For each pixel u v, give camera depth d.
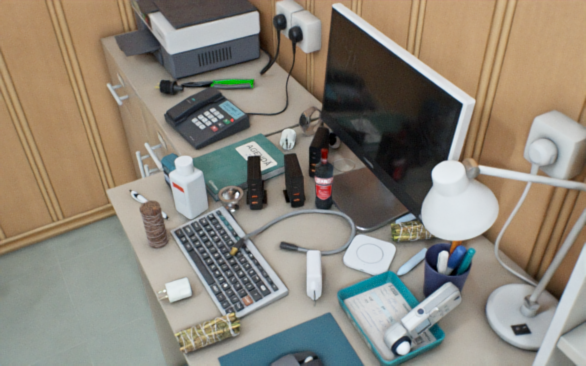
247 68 1.787
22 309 2.045
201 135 1.485
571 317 0.777
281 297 1.105
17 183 2.123
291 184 1.249
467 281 1.131
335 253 1.192
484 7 1.024
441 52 1.162
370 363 0.998
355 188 1.328
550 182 0.836
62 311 2.034
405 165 1.125
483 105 1.112
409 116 1.075
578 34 0.876
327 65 1.314
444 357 1.005
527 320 1.033
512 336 1.014
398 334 0.987
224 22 1.690
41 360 1.887
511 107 1.047
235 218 1.278
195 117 1.541
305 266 1.166
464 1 1.061
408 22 1.223
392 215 1.257
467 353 1.010
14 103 1.952
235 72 1.769
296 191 1.265
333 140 1.469
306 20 1.542
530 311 1.029
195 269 1.159
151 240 1.201
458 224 0.806
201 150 1.471
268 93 1.674
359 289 1.104
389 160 1.172
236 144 1.451
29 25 1.834
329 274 1.149
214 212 1.273
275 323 1.064
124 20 1.975
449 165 0.798
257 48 1.796
